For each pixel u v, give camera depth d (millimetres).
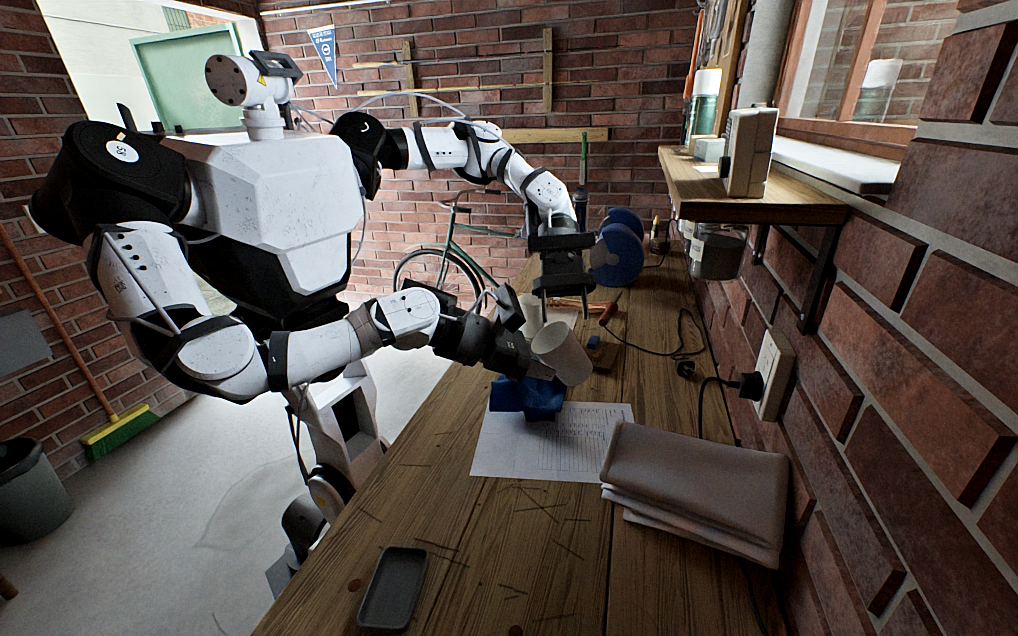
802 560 475
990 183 266
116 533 1612
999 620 233
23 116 1643
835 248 457
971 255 284
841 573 391
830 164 488
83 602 1382
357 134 816
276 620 506
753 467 528
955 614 261
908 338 339
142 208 509
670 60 2121
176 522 1647
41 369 1758
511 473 698
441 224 2889
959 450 271
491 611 507
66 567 1494
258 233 622
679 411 825
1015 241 245
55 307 1787
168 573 1462
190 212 595
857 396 394
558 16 2167
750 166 459
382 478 698
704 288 1199
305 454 1957
